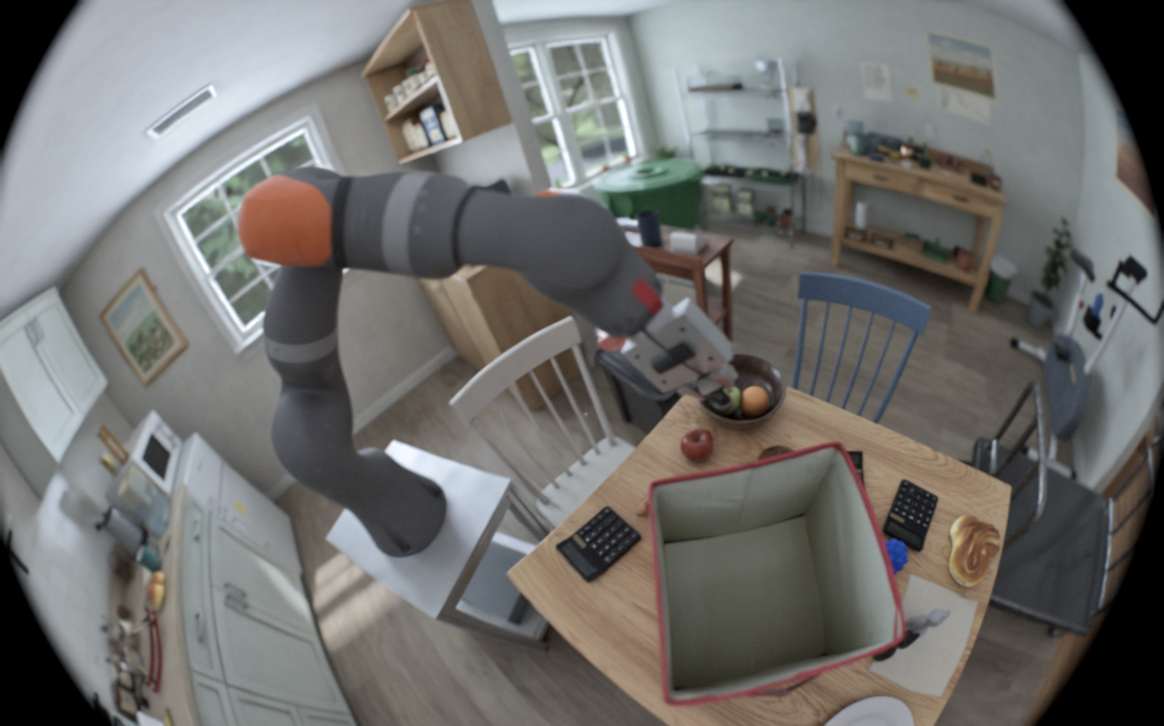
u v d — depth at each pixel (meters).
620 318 0.420
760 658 0.394
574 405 1.111
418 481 0.796
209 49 0.456
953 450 1.035
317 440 0.537
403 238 0.376
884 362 1.555
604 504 0.728
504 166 1.613
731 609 0.463
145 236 0.992
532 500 1.604
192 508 0.883
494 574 1.117
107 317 0.877
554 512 1.057
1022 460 0.604
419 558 0.722
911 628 0.295
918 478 0.509
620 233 0.372
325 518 1.748
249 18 0.470
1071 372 0.538
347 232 0.362
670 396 1.301
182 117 0.674
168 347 1.248
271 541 1.351
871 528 0.301
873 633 0.244
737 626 0.442
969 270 1.505
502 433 1.976
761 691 0.232
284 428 0.516
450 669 1.026
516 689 0.940
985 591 0.254
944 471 0.484
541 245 0.351
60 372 0.412
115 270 0.876
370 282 2.100
